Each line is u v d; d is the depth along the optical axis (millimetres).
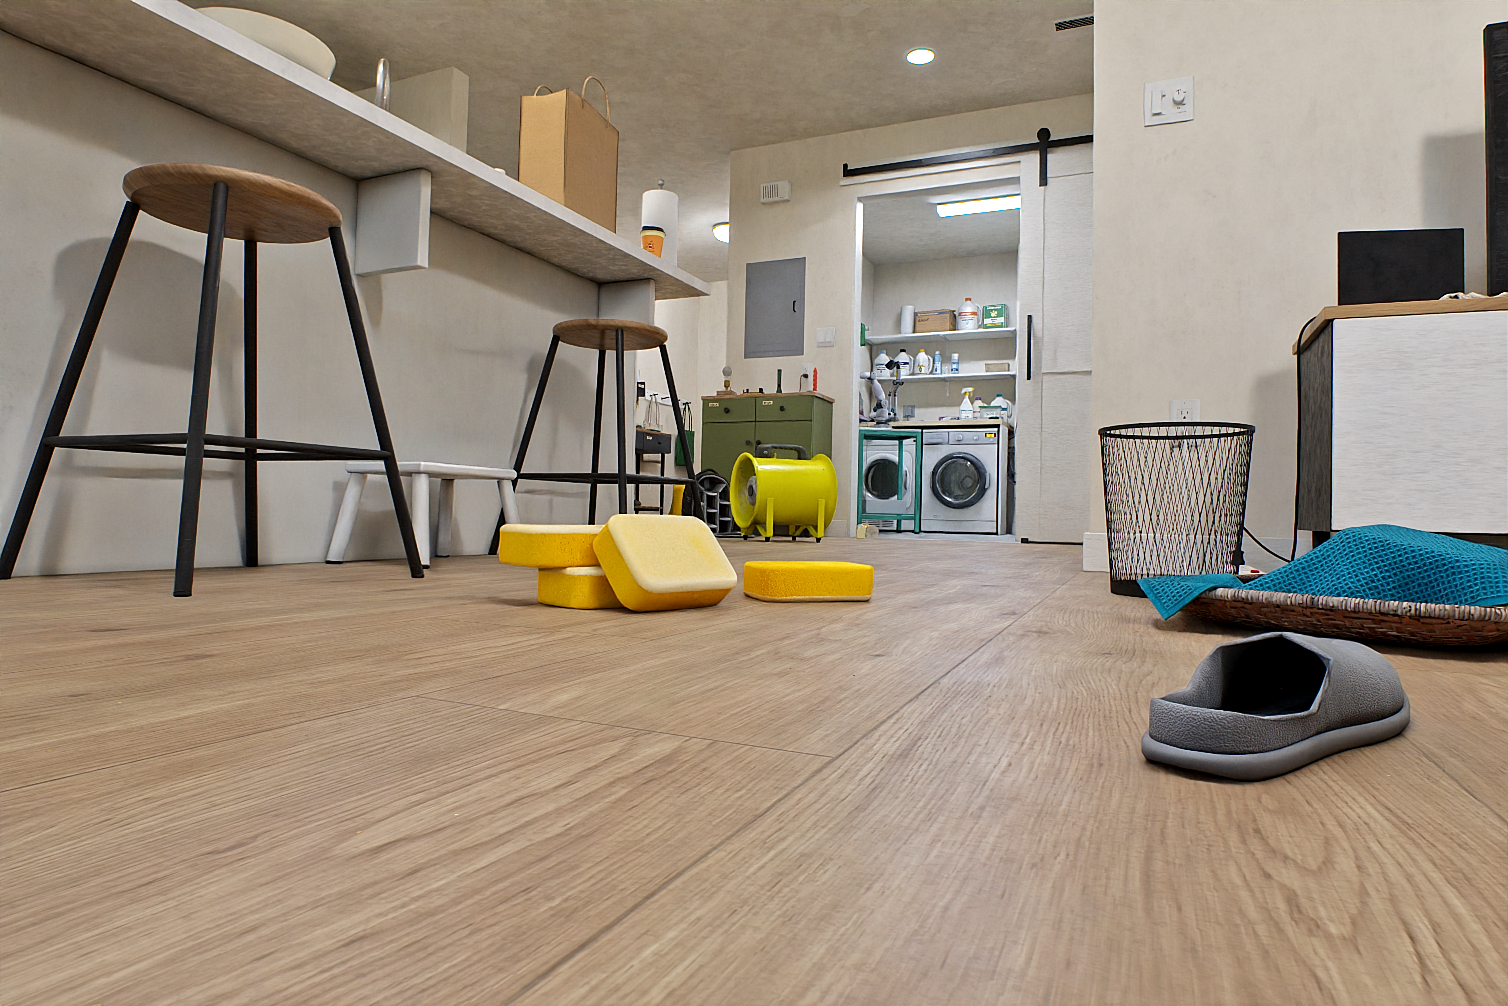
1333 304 2017
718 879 309
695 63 4435
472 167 1929
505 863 318
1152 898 299
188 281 1629
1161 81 2178
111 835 331
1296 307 2049
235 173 1324
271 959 245
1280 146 2069
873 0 3847
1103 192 2235
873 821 372
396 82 4664
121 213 1516
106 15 1303
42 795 372
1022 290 4698
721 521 4796
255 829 343
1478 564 927
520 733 504
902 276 7881
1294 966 253
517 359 2500
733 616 1099
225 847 324
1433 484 1549
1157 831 365
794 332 5303
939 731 531
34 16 1304
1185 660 821
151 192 1354
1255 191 2090
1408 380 1568
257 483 1767
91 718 506
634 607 1105
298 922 267
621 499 2230
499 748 471
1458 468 1534
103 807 361
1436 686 705
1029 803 399
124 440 1271
